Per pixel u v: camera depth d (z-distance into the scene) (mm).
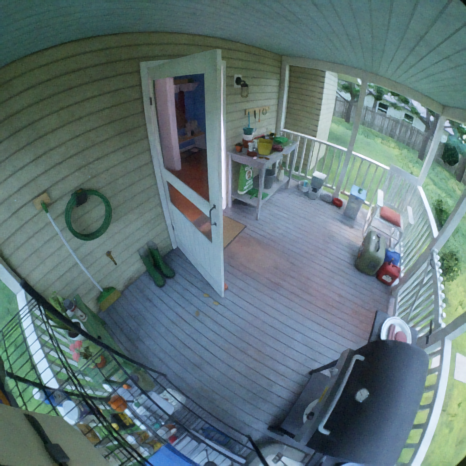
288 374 1371
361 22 444
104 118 1078
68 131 904
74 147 996
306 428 579
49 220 1027
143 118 1343
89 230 1373
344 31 660
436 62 372
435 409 305
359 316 1708
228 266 2238
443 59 287
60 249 1184
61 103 758
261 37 1298
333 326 1667
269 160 2247
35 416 86
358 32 589
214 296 1961
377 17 321
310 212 2967
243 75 1962
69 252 1259
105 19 464
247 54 1811
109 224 1414
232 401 1214
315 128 3394
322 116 3345
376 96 7055
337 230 2676
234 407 1174
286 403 1175
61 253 1198
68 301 1015
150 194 1782
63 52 552
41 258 1041
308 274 2144
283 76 2558
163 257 2313
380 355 608
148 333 1632
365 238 2207
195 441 585
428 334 804
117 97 1068
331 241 2517
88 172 1175
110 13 419
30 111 607
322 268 2199
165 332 1656
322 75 2627
